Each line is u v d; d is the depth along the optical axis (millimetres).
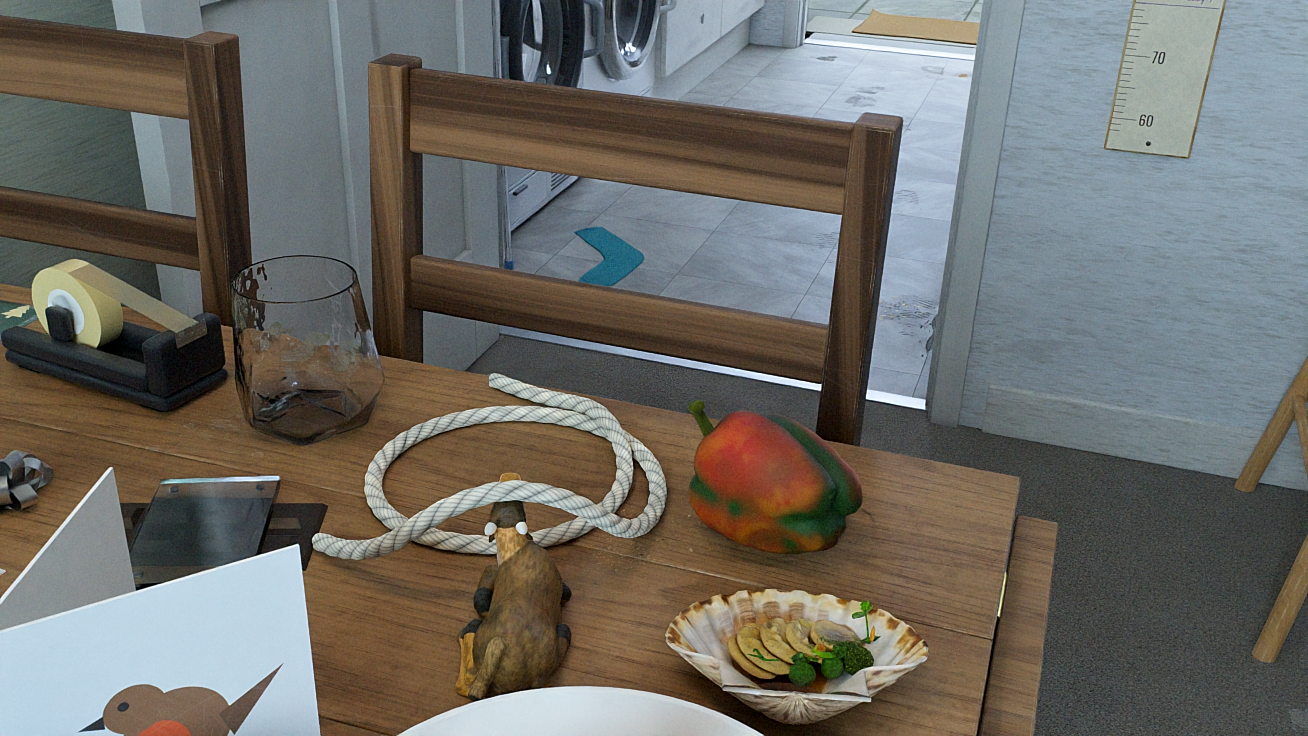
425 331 2343
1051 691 1764
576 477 796
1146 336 2231
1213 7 1971
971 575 718
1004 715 659
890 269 3079
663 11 3800
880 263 934
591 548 732
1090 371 2290
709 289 2943
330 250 2017
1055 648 1846
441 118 1010
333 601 681
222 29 1680
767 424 712
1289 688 1787
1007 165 2183
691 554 728
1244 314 2162
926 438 2367
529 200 3242
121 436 825
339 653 644
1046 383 2326
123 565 528
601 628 667
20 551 713
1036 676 686
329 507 759
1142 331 2229
